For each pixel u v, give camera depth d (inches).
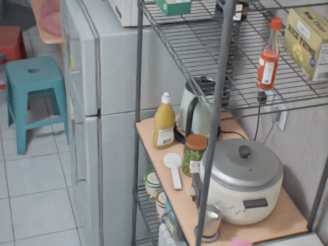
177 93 83.49
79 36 74.40
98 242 97.76
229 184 62.55
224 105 85.78
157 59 78.68
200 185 65.12
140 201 87.89
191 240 63.89
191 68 81.53
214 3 77.11
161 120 73.91
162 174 72.87
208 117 75.83
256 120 79.03
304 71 56.76
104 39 74.10
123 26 74.83
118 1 75.02
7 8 182.18
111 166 88.05
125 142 86.00
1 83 146.63
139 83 77.81
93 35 74.00
